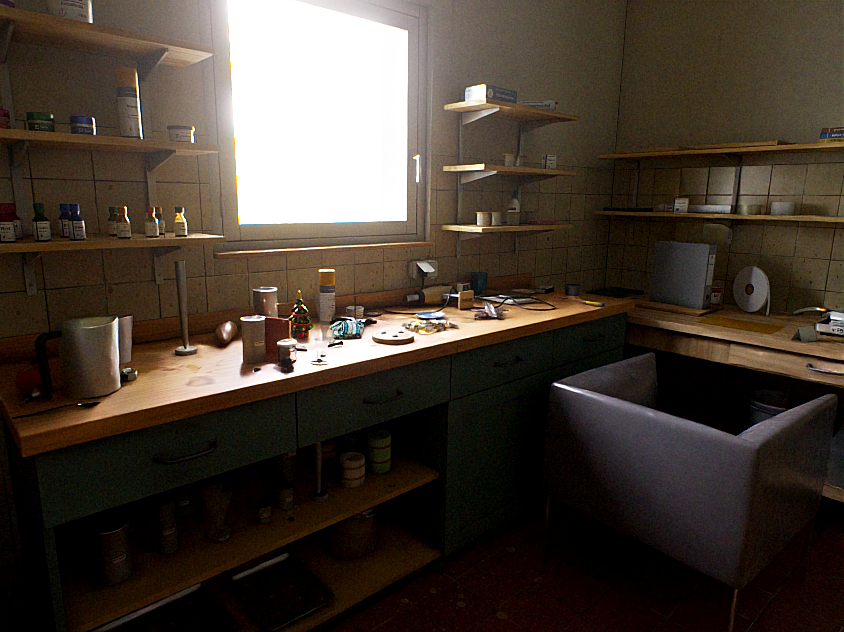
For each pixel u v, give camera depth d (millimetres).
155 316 1812
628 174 3437
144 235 1665
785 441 1599
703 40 3032
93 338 1264
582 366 2473
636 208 3206
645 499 1751
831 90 2649
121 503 1250
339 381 1599
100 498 1219
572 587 2016
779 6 2759
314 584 1861
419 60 2394
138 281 1761
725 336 2395
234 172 1941
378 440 1960
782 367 2289
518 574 2084
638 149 3107
